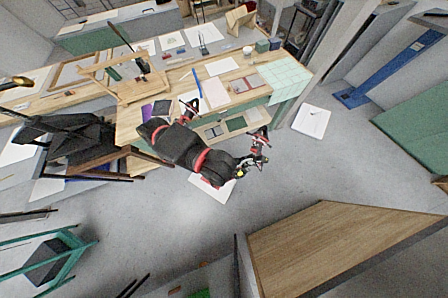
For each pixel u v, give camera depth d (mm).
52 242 1120
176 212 1334
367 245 530
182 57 1089
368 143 1506
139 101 876
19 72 2565
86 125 801
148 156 1089
